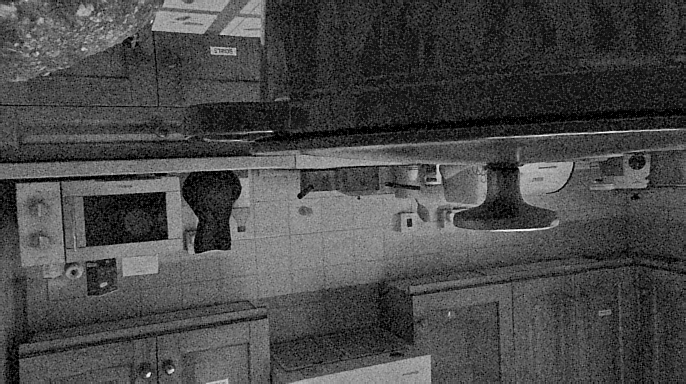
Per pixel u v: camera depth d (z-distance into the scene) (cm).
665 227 304.3
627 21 17.8
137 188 185.8
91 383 190.2
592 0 17.8
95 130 162.1
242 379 210.0
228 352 207.7
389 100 19.4
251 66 178.6
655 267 277.4
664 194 303.6
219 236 205.7
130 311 223.2
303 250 249.9
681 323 265.5
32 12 29.8
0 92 153.1
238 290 239.3
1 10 28.5
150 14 36.8
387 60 19.7
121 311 222.0
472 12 18.5
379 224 264.2
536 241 300.5
